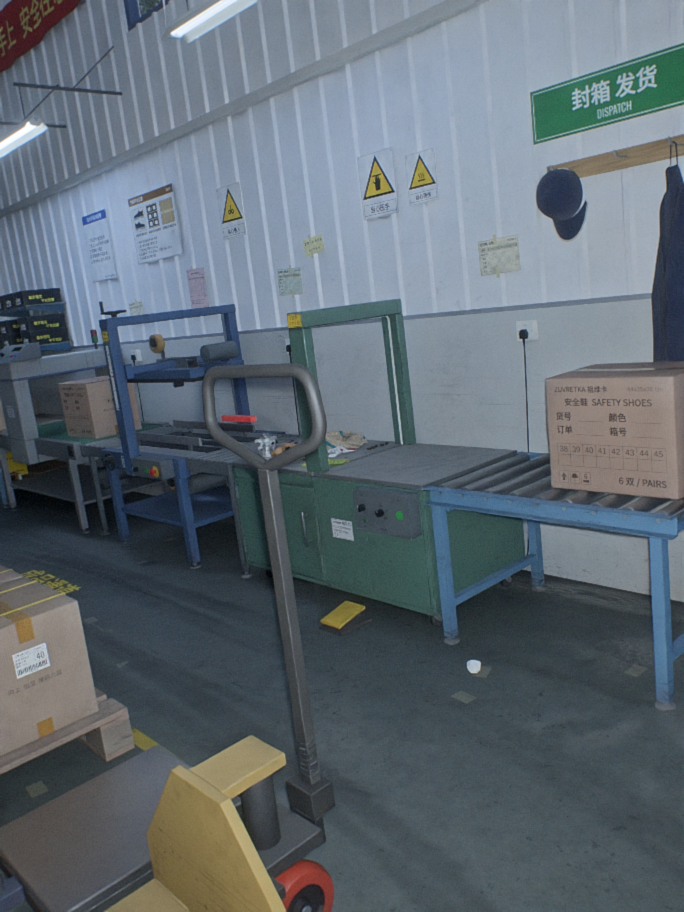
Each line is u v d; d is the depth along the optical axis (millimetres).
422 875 1827
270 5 4074
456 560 3095
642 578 3212
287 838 1659
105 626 3592
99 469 5555
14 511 6229
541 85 3080
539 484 2761
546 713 2436
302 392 3324
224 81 4467
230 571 4141
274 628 3336
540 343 3319
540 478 2934
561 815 1970
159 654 3218
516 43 3118
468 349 3605
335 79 3859
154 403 5857
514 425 3510
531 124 3134
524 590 3410
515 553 3369
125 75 5205
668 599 2315
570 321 3194
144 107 5125
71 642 2426
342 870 1874
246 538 3894
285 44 4032
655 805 1964
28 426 5507
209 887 1588
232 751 1640
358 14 3665
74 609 2426
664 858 1787
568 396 2556
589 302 3113
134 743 2557
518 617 3147
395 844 1940
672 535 2264
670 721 2313
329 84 3895
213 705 2743
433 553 2997
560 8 2956
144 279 5603
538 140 3117
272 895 1423
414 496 2939
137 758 2320
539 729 2355
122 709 2495
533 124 3118
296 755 2376
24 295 6369
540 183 3003
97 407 5234
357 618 3303
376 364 4061
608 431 2482
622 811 1958
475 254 3483
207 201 4849
